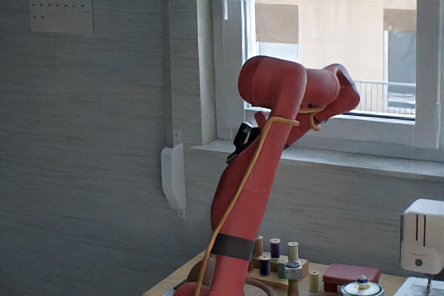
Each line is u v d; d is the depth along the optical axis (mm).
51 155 3123
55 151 3111
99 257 3140
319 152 2735
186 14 2753
